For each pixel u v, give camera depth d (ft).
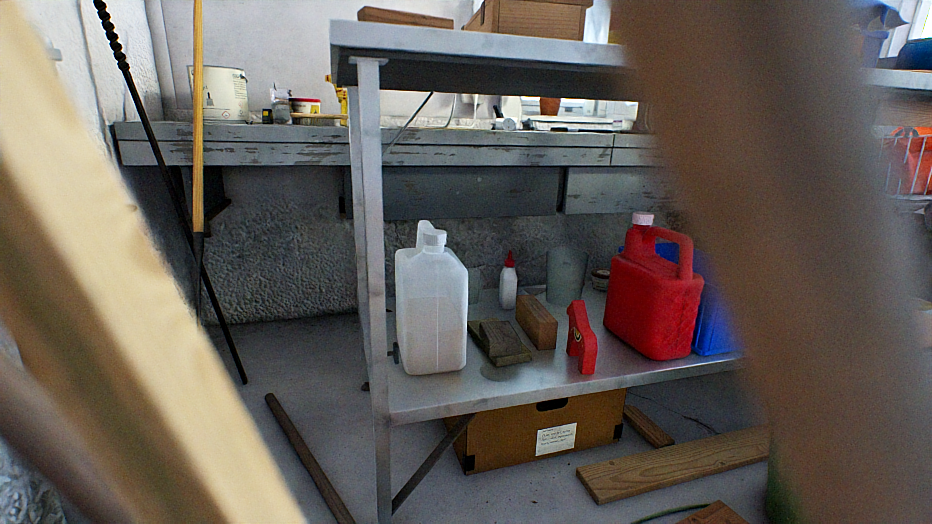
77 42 3.215
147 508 0.587
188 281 5.200
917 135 3.536
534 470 3.364
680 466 3.349
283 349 5.030
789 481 0.292
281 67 4.947
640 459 3.409
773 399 0.241
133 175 3.971
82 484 0.785
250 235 5.384
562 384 2.833
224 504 0.598
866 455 0.227
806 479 0.265
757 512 3.046
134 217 0.598
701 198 0.192
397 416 2.532
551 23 2.487
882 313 0.189
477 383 2.818
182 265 5.082
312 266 5.711
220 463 0.616
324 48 5.013
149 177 4.303
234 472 0.640
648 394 4.374
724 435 3.705
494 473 3.324
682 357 3.181
